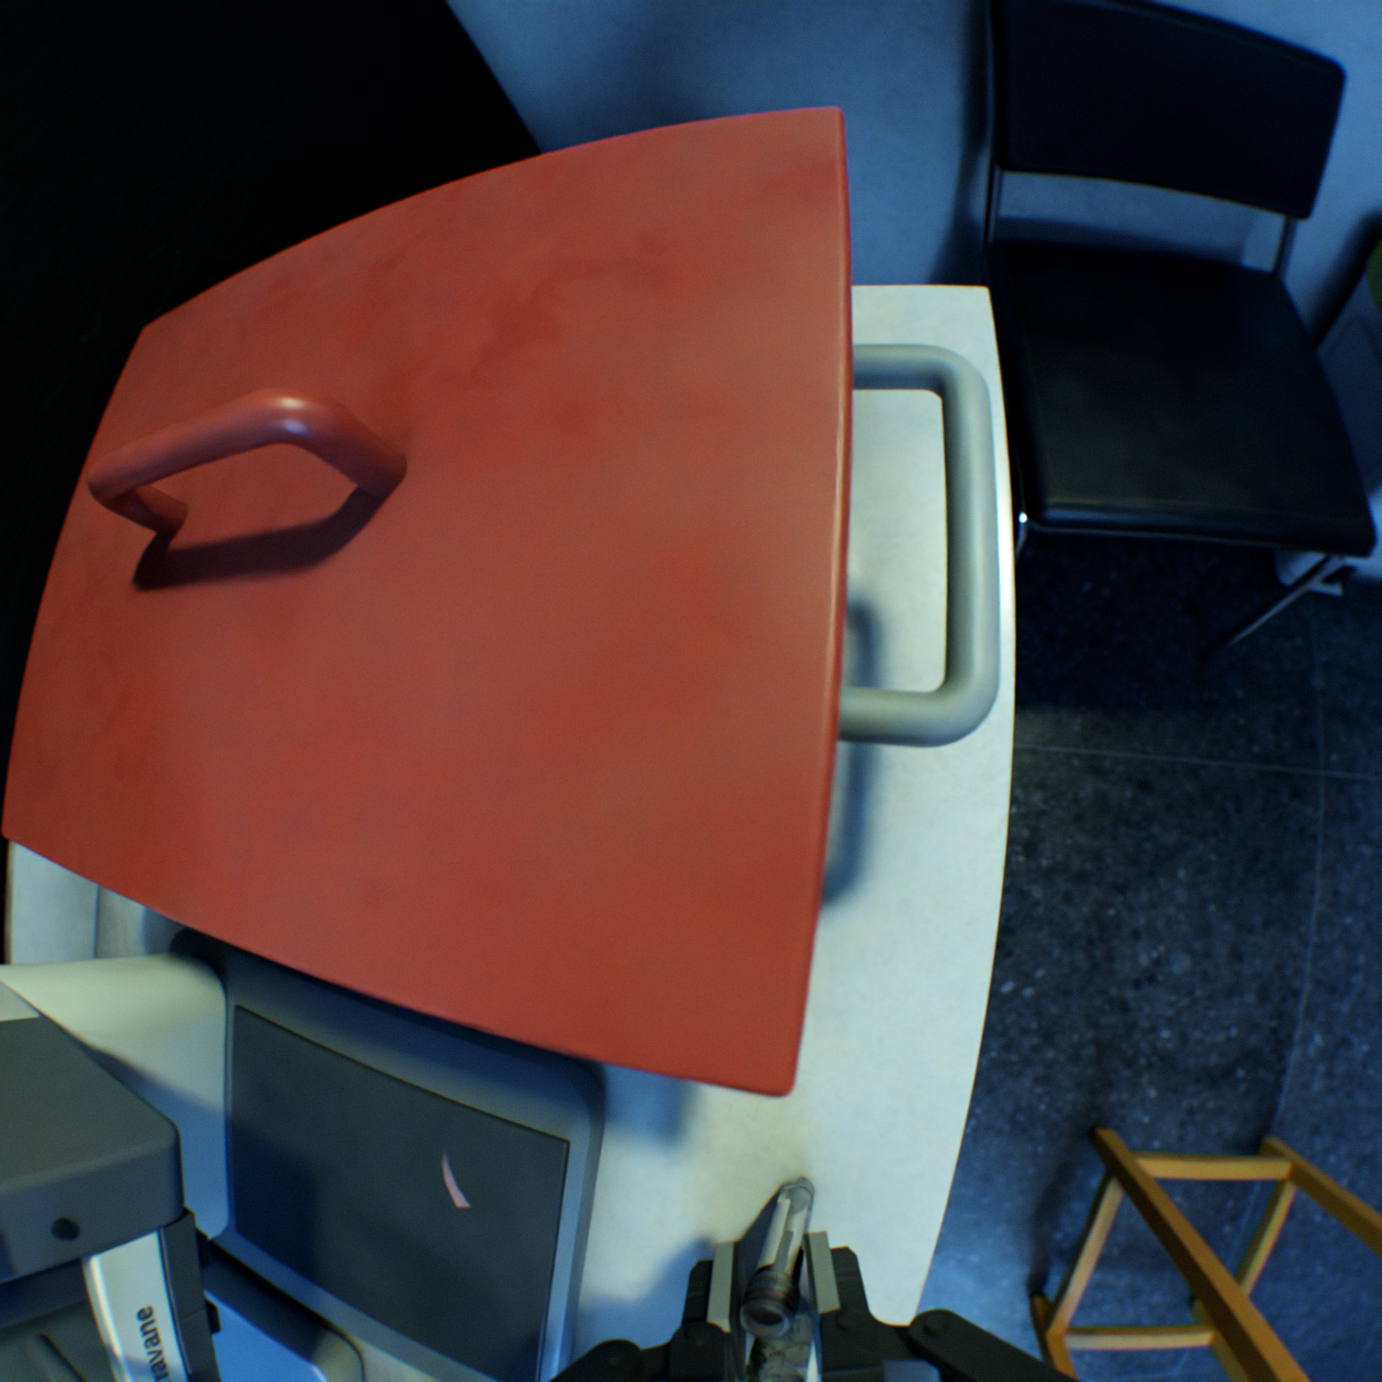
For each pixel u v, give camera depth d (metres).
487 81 0.548
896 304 0.225
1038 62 0.366
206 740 0.147
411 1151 0.211
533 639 0.121
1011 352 0.606
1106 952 0.908
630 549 0.118
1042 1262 0.844
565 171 0.143
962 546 0.128
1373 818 0.770
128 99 0.212
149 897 0.148
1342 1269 0.607
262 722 0.141
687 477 0.117
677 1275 0.199
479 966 0.115
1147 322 0.554
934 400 0.216
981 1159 0.914
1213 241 0.574
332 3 0.313
